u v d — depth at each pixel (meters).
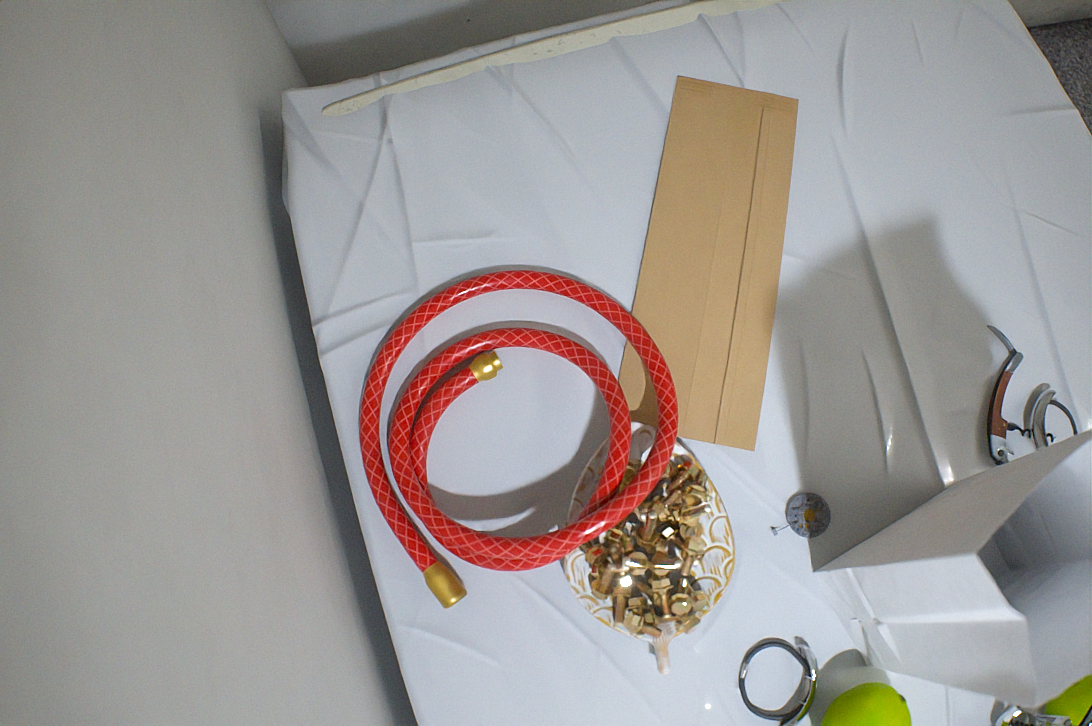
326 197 0.726
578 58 0.774
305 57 1.146
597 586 0.599
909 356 0.672
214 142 0.614
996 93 0.753
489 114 0.754
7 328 0.261
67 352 0.305
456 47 1.246
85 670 0.242
